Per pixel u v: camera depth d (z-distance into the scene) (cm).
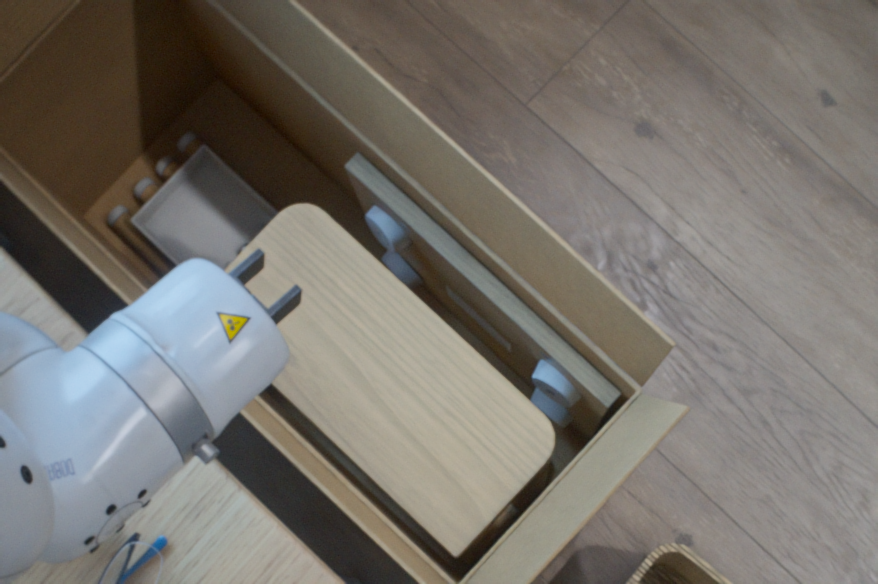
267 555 83.1
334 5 163.0
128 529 83.3
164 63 148.5
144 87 148.9
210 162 157.9
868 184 160.9
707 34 162.5
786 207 160.7
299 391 124.3
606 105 161.8
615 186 160.9
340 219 160.3
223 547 83.1
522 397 124.1
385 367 124.5
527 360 142.2
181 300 66.6
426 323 124.8
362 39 162.6
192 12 136.7
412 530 157.3
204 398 65.2
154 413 63.8
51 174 146.3
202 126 161.4
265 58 126.8
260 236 125.7
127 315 65.9
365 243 160.1
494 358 158.9
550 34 162.5
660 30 162.5
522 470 123.4
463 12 162.8
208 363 65.9
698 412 158.7
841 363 159.1
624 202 160.8
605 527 157.6
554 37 162.5
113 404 63.1
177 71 152.5
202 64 156.2
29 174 126.9
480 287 128.1
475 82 162.1
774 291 159.8
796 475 158.0
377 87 113.3
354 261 125.4
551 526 114.1
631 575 157.2
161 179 160.9
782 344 159.3
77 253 110.7
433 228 128.6
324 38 113.3
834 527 157.5
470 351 124.5
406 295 125.1
